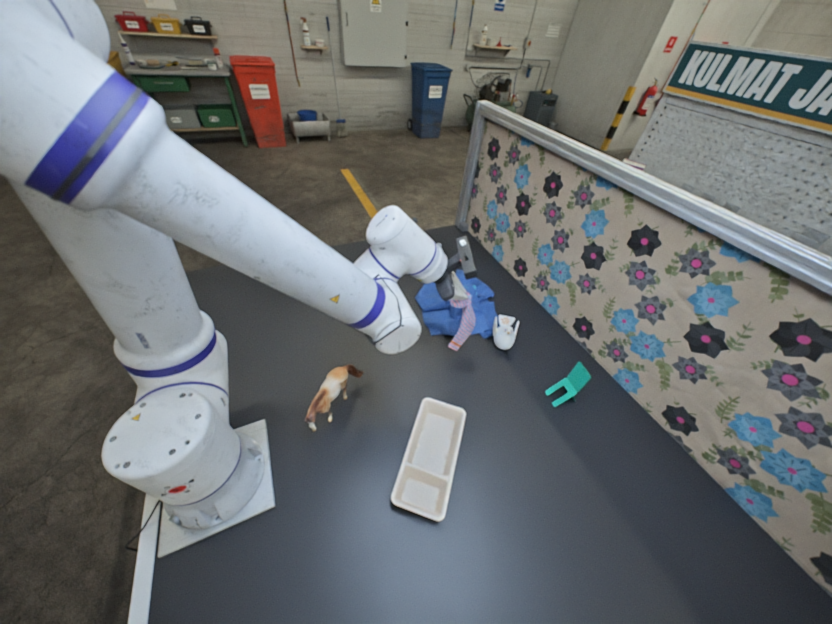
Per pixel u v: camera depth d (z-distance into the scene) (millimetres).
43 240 2617
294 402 885
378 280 659
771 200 1291
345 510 710
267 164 4097
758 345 681
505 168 1270
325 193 3647
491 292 1275
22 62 213
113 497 1390
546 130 1030
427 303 1195
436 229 1628
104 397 1709
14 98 214
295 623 578
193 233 331
